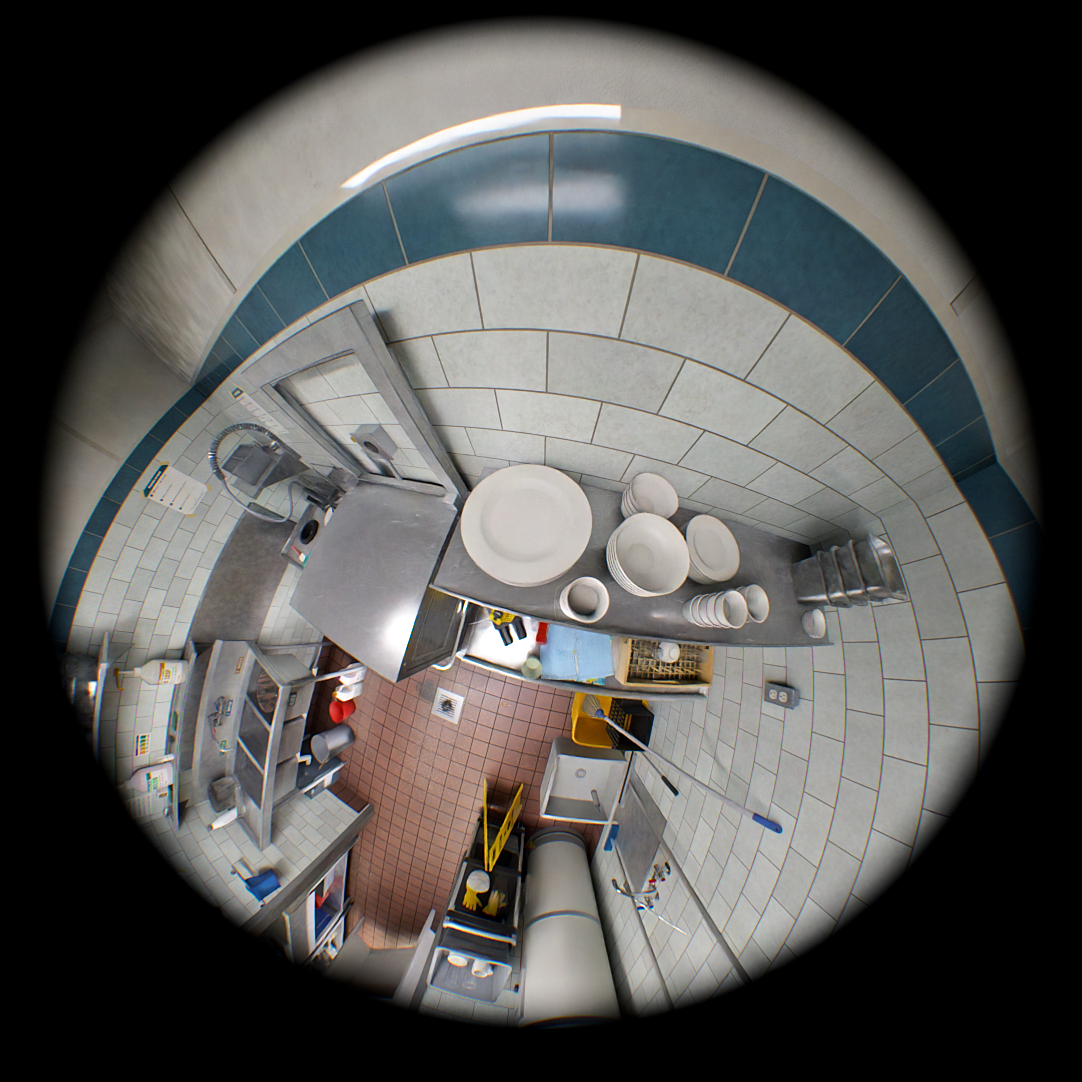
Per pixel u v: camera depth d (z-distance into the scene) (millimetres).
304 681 734
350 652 393
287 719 563
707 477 356
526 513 388
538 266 138
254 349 191
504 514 388
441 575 393
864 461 146
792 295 74
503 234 110
